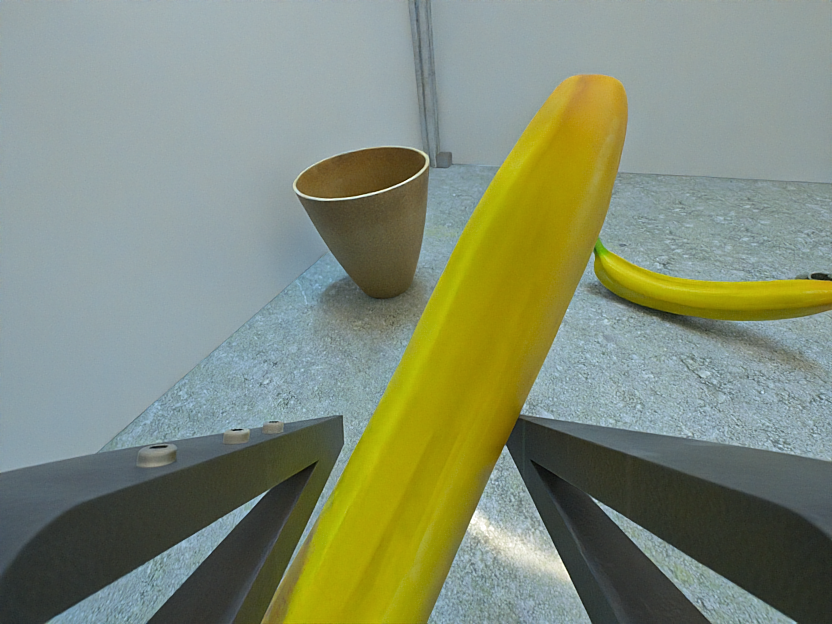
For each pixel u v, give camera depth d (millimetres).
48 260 252
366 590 67
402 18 551
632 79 505
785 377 275
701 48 451
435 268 456
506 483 245
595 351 320
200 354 381
